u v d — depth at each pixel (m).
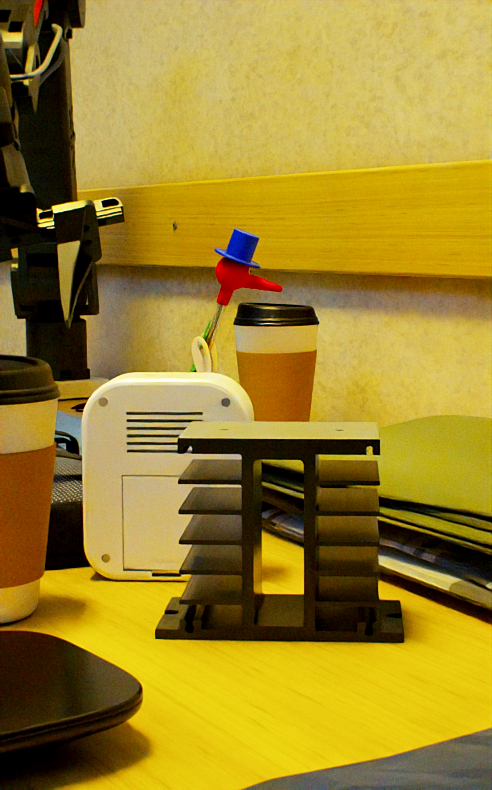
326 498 0.570
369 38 1.057
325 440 0.541
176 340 1.360
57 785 0.408
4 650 0.475
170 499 0.642
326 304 1.130
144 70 1.383
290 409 1.039
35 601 0.588
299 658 0.529
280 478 0.729
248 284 0.929
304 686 0.496
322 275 1.133
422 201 0.992
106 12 1.450
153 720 0.462
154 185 1.351
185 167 1.322
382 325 1.066
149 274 1.402
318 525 0.575
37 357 1.368
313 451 0.542
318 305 1.141
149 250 1.368
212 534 0.560
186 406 0.636
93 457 0.642
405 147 1.027
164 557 0.645
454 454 0.748
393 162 1.041
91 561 0.648
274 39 1.173
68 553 0.674
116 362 1.482
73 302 0.932
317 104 1.124
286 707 0.474
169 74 1.339
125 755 0.431
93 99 1.491
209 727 0.455
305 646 0.545
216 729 0.454
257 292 1.223
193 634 0.554
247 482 0.545
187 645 0.547
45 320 1.375
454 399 0.997
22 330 1.710
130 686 0.436
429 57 0.997
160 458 0.640
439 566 0.625
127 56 1.414
